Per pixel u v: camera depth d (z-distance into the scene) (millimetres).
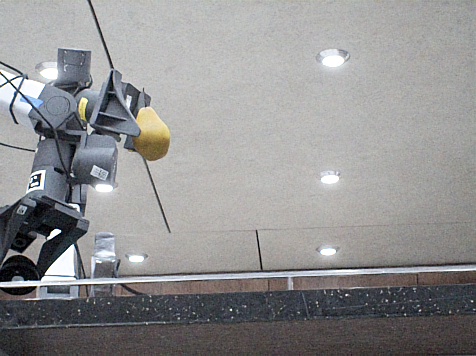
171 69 2828
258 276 1439
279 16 2603
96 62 2788
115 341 1485
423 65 2832
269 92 2953
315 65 2822
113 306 1425
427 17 2618
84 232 1624
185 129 3151
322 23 2635
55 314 1425
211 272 4323
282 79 2888
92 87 2910
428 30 2673
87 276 4347
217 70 2837
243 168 3411
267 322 1413
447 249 4129
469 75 2885
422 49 2757
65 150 1678
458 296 1403
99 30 2670
